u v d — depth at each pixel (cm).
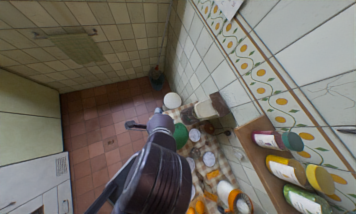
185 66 92.7
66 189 97.5
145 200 7.4
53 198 85.2
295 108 31.0
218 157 74.4
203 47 61.7
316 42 23.9
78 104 135.5
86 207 103.9
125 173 100.3
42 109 100.8
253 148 33.6
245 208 50.5
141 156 9.9
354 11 19.0
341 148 25.3
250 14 34.3
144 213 7.7
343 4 19.7
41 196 78.3
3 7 54.4
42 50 79.9
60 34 74.5
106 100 144.6
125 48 105.8
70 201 97.5
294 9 25.4
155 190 7.8
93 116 134.1
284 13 27.2
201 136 77.9
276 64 32.0
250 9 33.9
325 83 24.5
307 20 24.1
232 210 51.8
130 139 133.6
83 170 113.4
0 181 62.1
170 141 15.6
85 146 121.3
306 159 32.3
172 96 120.3
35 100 97.2
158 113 24.1
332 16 21.2
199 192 64.8
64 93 136.7
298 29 25.8
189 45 75.6
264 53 34.0
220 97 55.1
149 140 14.3
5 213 60.2
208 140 77.9
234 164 69.0
